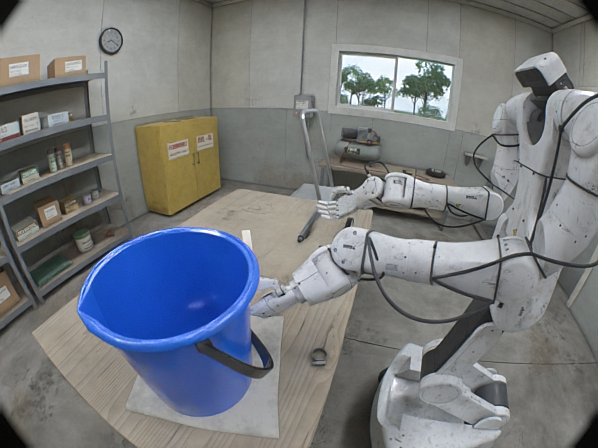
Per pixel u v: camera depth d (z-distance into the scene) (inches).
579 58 52.51
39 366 36.36
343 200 36.43
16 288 51.05
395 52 105.06
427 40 97.27
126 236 90.30
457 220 126.86
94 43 65.67
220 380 12.79
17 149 50.04
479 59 91.65
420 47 100.10
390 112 118.89
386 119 121.46
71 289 63.77
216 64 136.59
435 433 25.60
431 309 68.62
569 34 54.11
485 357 50.74
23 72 36.55
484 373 29.19
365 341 59.16
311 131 137.14
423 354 31.69
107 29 67.00
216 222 41.11
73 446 24.07
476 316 22.80
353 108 124.21
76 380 13.75
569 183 9.32
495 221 120.99
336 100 127.30
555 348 46.96
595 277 49.07
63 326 18.22
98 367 15.66
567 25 52.92
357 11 101.55
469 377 30.51
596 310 44.60
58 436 24.22
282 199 51.16
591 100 7.25
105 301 12.57
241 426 13.95
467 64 95.21
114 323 12.93
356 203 33.69
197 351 10.56
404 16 95.47
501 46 83.79
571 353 43.21
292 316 24.15
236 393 14.92
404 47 102.80
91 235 86.70
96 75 60.82
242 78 135.91
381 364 52.74
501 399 25.33
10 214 51.10
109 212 96.44
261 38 122.23
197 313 20.47
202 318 20.80
